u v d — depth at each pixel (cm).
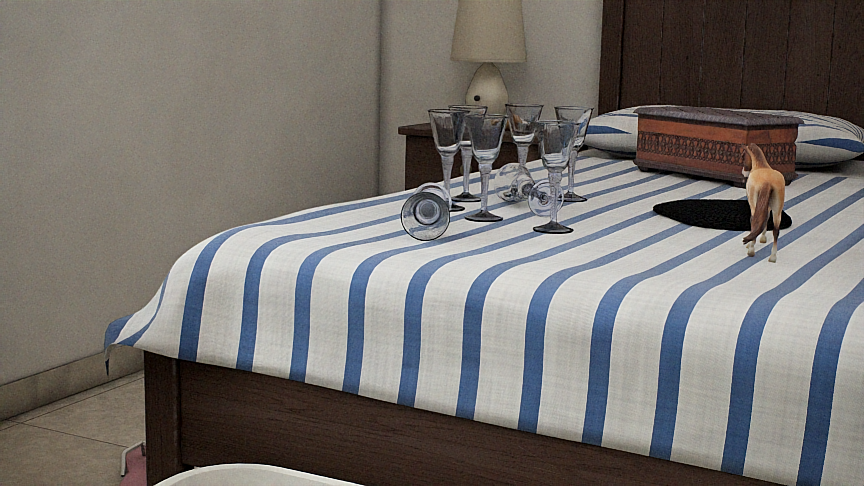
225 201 318.6
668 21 335.7
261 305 171.2
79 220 271.0
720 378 140.7
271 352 170.4
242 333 172.6
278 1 330.9
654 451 145.6
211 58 307.3
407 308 159.9
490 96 344.4
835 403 135.0
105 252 279.6
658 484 146.3
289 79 339.4
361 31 371.6
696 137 257.9
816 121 284.5
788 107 324.4
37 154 257.7
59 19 259.4
